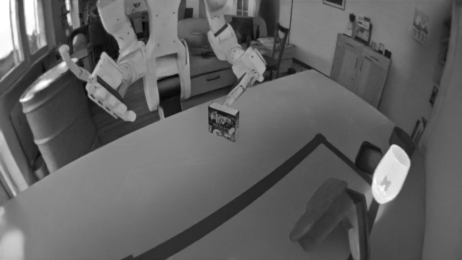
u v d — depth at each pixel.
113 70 0.345
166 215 0.332
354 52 2.206
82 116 1.059
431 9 0.875
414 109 1.688
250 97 0.690
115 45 3.523
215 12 0.771
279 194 0.380
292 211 0.349
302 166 0.441
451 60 0.238
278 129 0.551
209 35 0.864
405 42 1.551
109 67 0.335
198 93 2.308
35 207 0.254
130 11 4.965
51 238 0.222
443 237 0.129
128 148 0.461
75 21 3.283
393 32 1.697
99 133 1.758
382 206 0.331
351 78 2.389
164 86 0.777
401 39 1.602
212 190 0.384
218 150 0.474
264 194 0.380
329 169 0.433
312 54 3.343
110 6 0.450
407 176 0.394
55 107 0.778
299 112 0.632
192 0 5.096
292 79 0.861
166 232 0.306
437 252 0.130
